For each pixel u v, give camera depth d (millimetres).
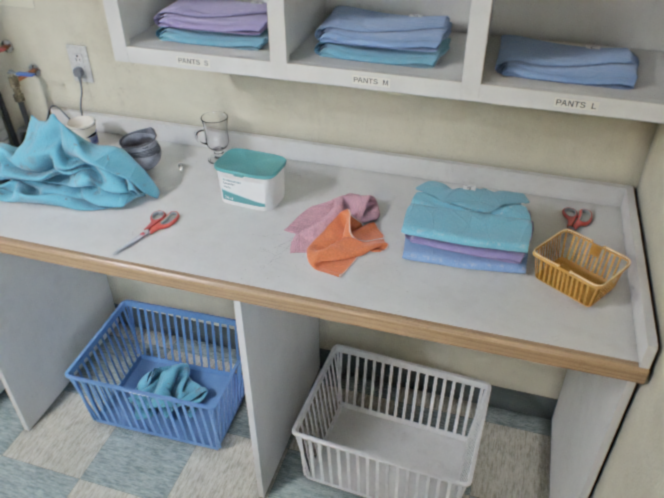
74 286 2300
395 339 2228
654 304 1296
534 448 2128
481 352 2145
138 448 2133
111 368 2425
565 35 1483
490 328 1308
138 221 1631
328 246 1484
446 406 2273
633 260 1420
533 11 1473
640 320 1269
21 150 1650
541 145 1663
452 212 1486
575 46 1431
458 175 1762
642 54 1422
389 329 1349
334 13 1452
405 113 1723
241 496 1988
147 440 2159
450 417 2234
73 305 2313
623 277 1441
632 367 1222
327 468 2066
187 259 1500
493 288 1411
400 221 1627
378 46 1358
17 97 1944
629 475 1256
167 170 1845
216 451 2123
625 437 1335
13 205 1695
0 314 1963
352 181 1791
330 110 1784
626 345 1267
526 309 1355
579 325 1314
